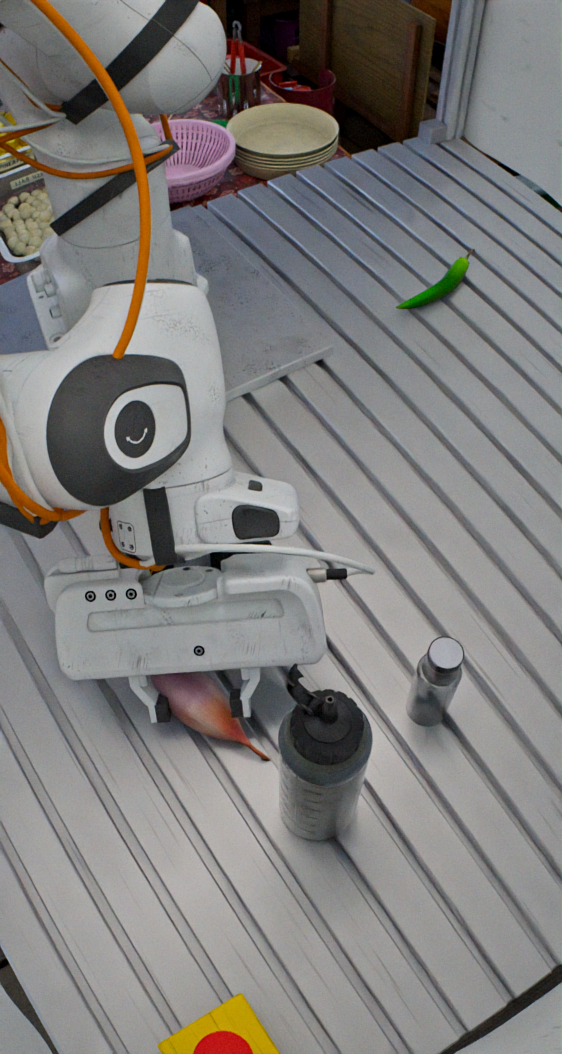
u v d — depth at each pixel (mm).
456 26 851
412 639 731
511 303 885
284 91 1915
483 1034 1470
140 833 670
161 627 620
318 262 906
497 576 754
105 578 615
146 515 551
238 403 823
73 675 641
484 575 755
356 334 860
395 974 633
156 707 665
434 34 1816
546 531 773
